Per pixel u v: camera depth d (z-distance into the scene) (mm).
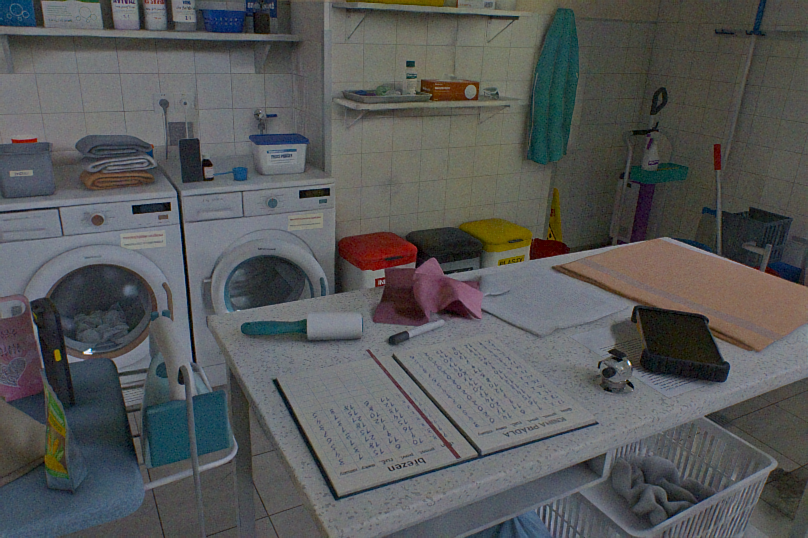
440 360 1098
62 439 720
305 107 2769
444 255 2676
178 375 792
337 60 2533
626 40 3747
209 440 830
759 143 3350
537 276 1506
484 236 2842
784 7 3141
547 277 1498
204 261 2365
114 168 2202
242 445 1315
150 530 1867
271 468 2144
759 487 1560
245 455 1328
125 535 1845
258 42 2676
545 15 2933
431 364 1084
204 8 2601
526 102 2759
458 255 2708
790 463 2281
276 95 2867
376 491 802
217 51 2682
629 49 3782
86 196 2112
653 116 3753
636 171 3321
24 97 2410
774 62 3222
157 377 890
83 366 1017
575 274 1526
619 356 1032
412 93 2575
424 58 2713
